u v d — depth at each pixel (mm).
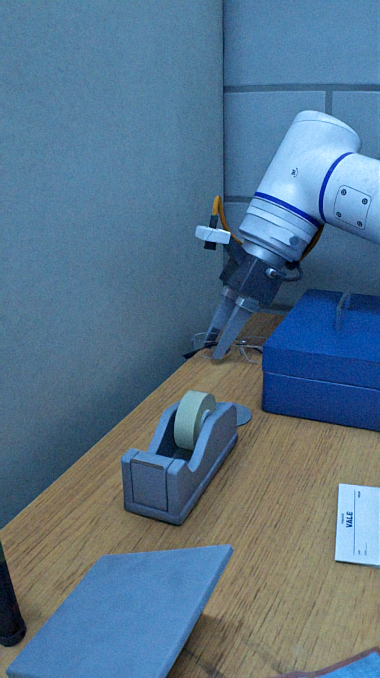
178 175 741
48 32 442
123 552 390
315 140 636
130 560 308
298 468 493
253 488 465
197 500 445
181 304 813
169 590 260
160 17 623
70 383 563
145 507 425
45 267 498
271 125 860
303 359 556
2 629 295
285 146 662
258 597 345
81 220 541
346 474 480
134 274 663
